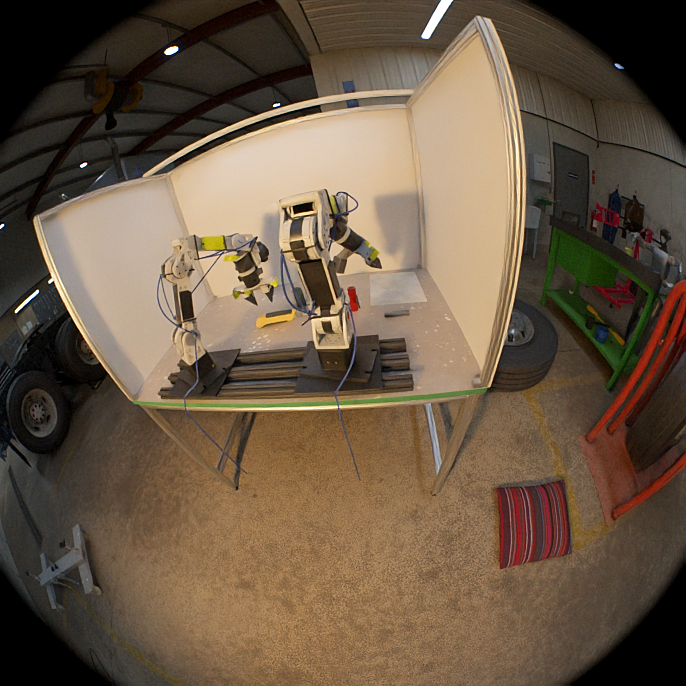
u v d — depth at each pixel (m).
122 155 4.453
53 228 0.324
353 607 0.704
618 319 1.679
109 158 3.945
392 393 0.575
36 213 2.627
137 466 1.412
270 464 1.374
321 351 0.575
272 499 1.195
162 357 0.908
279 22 1.282
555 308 2.041
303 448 1.435
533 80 1.229
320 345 0.578
